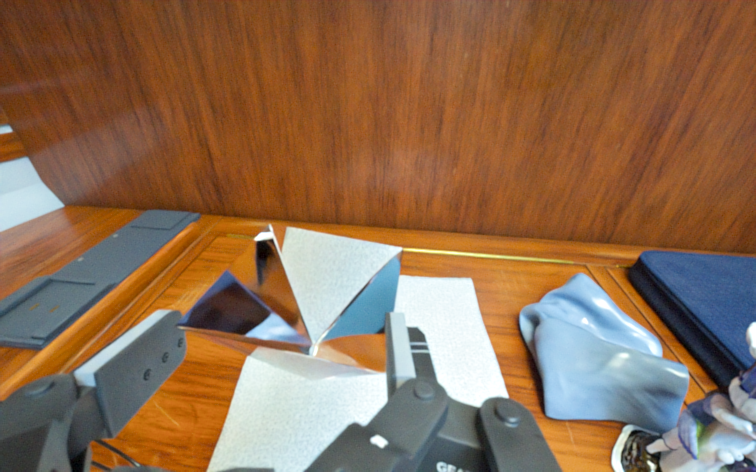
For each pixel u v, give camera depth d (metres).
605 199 0.550
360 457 0.056
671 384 0.282
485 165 0.543
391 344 0.098
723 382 0.342
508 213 0.585
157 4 0.473
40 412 0.071
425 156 0.547
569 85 0.466
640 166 0.514
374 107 0.514
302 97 0.519
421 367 0.094
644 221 0.562
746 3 0.397
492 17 0.434
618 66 0.447
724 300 0.397
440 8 0.436
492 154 0.532
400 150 0.546
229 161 0.596
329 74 0.496
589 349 0.321
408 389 0.079
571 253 0.560
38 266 0.513
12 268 0.508
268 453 0.286
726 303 0.393
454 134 0.522
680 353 0.387
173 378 0.352
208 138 0.576
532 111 0.490
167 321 0.113
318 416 0.315
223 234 0.599
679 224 0.558
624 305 0.454
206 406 0.326
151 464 0.282
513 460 0.061
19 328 0.395
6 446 0.057
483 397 0.332
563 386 0.316
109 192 0.666
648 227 0.567
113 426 0.090
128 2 0.476
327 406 0.324
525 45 0.447
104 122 0.584
